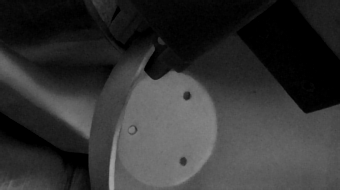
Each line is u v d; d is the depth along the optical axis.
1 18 0.352
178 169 0.311
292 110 0.295
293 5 0.092
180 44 0.090
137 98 0.289
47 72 0.446
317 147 0.286
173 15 0.085
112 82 0.184
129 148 0.290
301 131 0.293
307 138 0.290
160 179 0.304
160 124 0.300
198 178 0.315
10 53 0.408
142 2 0.089
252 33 0.105
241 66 0.296
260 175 0.305
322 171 0.281
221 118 0.322
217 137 0.324
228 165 0.316
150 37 0.173
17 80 0.429
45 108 0.473
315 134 0.286
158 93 0.297
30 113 0.498
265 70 0.291
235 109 0.316
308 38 0.094
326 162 0.280
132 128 0.579
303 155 0.292
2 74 0.419
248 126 0.314
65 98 0.473
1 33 0.369
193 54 0.089
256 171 0.307
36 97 0.454
